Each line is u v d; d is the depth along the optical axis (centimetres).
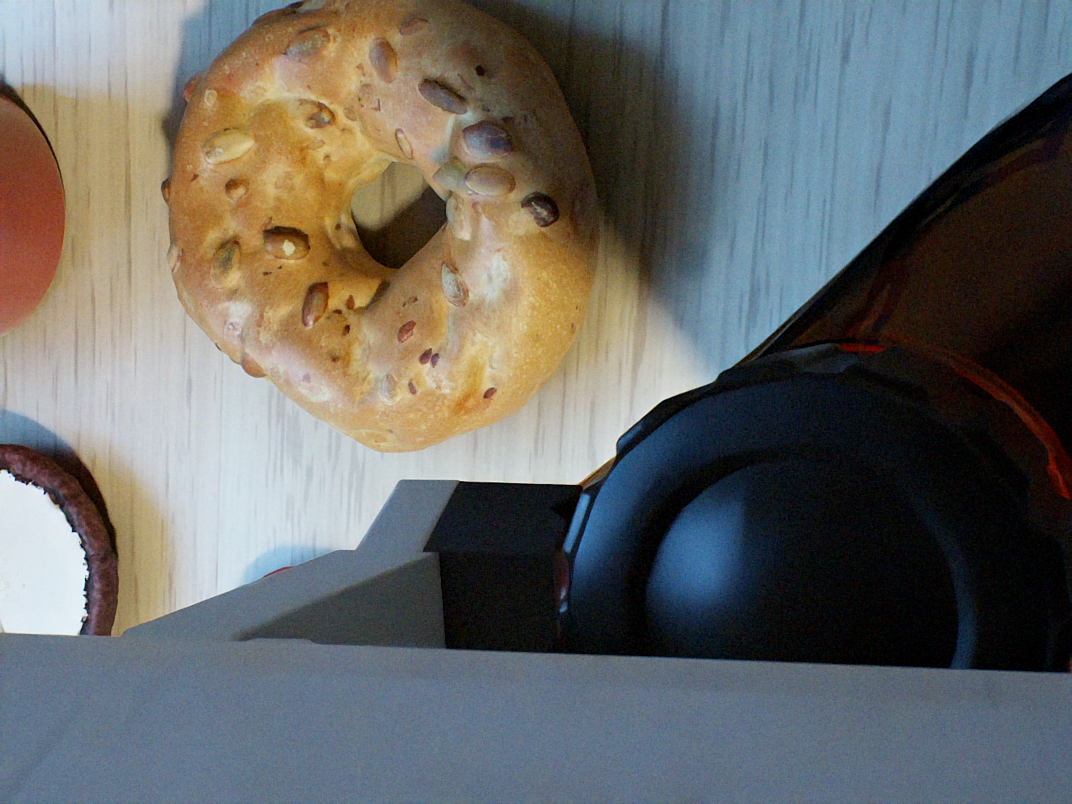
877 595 10.6
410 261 33.0
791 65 31.4
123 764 8.2
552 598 12.5
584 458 33.7
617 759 7.9
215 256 33.4
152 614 38.2
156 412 37.6
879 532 10.7
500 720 8.3
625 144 32.8
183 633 11.3
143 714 8.6
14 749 8.4
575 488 13.5
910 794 7.4
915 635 10.6
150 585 38.1
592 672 8.7
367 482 35.7
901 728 7.9
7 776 8.2
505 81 31.1
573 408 33.7
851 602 10.7
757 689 8.4
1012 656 10.4
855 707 8.1
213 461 37.1
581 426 33.7
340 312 32.9
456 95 31.3
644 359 33.0
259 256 33.2
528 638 12.6
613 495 11.4
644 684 8.5
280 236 32.9
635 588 11.4
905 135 30.7
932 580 10.6
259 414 36.6
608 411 33.4
